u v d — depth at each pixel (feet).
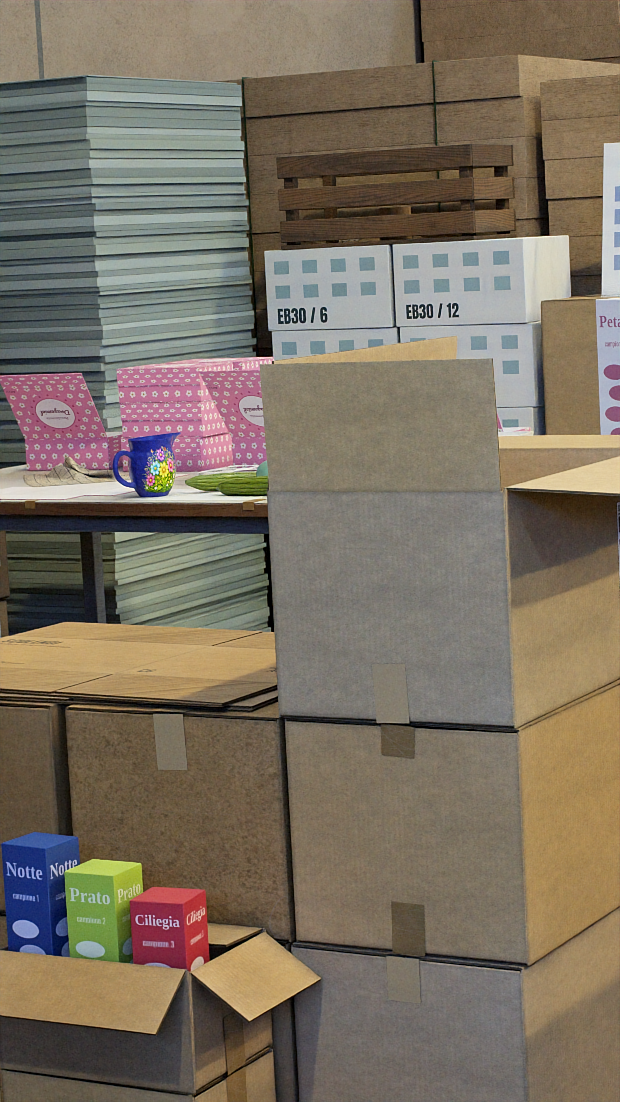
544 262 22.838
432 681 10.775
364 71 24.590
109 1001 10.733
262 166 25.268
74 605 22.294
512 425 22.744
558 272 23.102
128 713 11.548
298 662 11.073
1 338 22.288
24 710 11.835
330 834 11.130
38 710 11.795
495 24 30.672
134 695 11.627
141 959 10.866
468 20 30.836
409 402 10.631
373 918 11.079
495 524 10.543
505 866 10.731
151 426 19.305
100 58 25.284
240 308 23.786
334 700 11.014
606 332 16.207
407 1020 11.043
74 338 21.915
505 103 23.967
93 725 11.642
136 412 19.345
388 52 30.649
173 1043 10.799
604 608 11.489
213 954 11.446
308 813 11.171
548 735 10.884
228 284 23.573
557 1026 11.051
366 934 11.107
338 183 24.891
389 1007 11.078
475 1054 10.897
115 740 11.594
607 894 11.481
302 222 23.512
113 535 21.979
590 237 23.779
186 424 19.151
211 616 23.422
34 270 22.025
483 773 10.723
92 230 21.646
